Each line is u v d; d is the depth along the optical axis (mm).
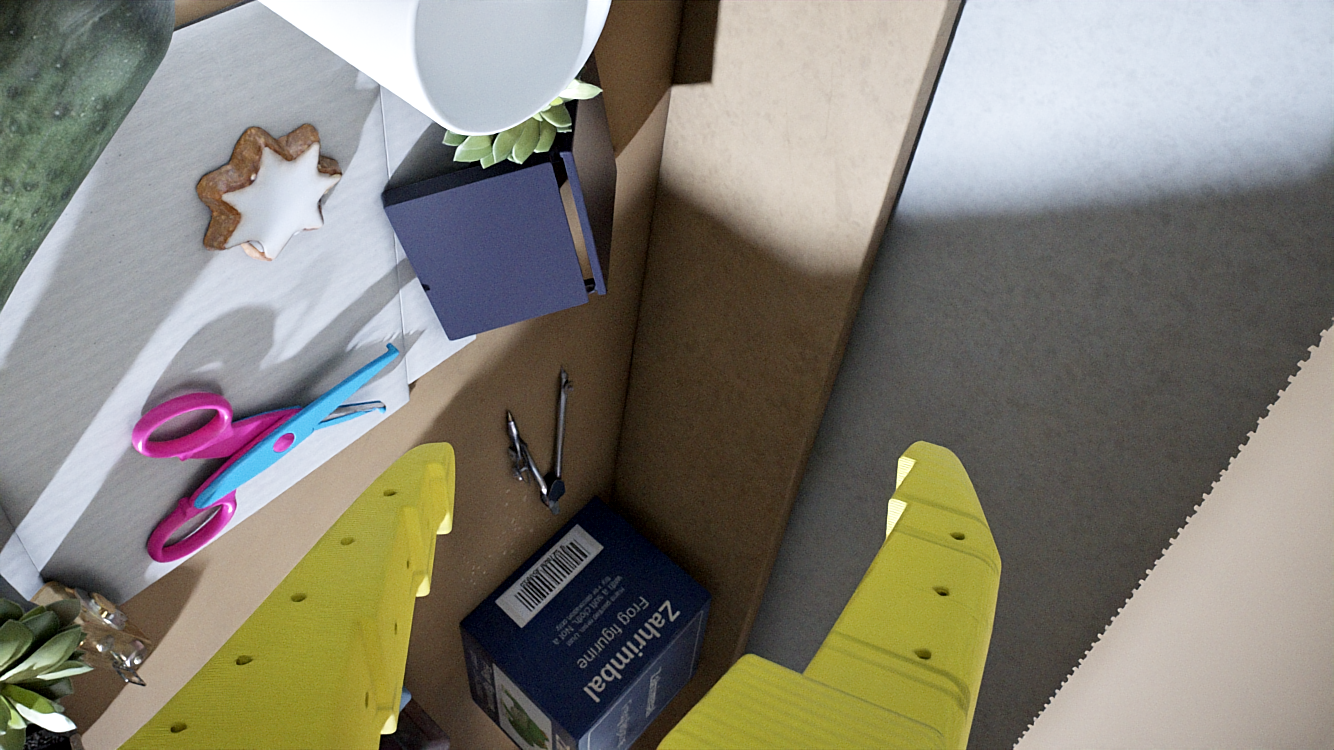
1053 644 607
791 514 732
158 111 345
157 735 92
